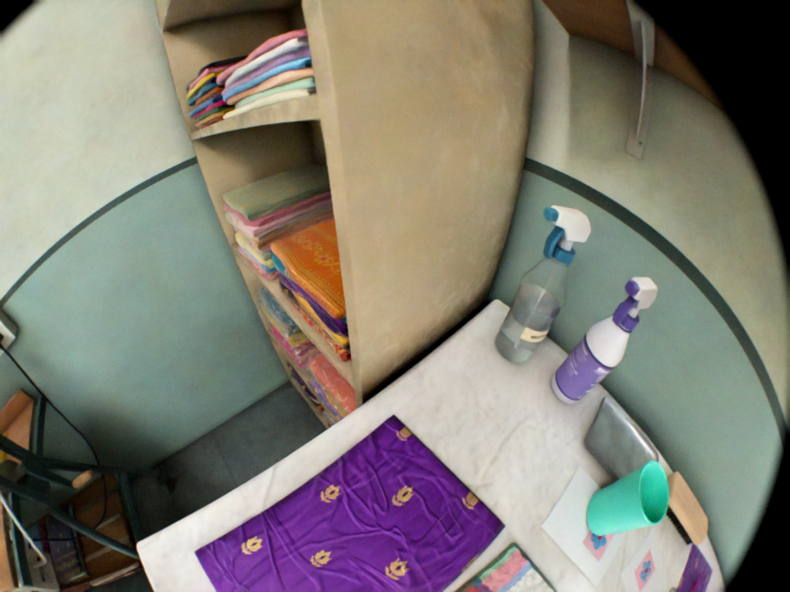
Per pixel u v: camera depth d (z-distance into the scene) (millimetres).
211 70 209
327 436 317
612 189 160
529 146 226
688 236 85
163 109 359
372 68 97
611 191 163
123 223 484
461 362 357
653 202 115
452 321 416
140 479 1053
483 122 167
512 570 179
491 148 197
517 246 345
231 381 1094
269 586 203
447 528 225
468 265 326
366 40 81
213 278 761
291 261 385
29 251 326
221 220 622
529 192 272
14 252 290
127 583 686
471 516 227
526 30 83
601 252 221
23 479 308
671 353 159
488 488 249
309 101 121
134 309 644
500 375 335
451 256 284
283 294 512
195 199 572
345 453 295
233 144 499
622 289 212
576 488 215
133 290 610
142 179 448
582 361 238
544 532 197
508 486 244
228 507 269
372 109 119
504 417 297
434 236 240
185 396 979
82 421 693
